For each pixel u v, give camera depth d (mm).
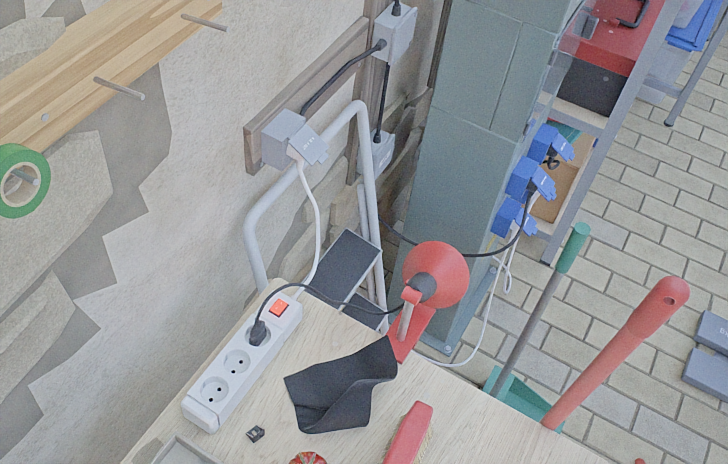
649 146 2593
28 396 879
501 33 1243
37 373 876
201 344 1261
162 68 820
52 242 769
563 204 2200
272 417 989
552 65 1228
